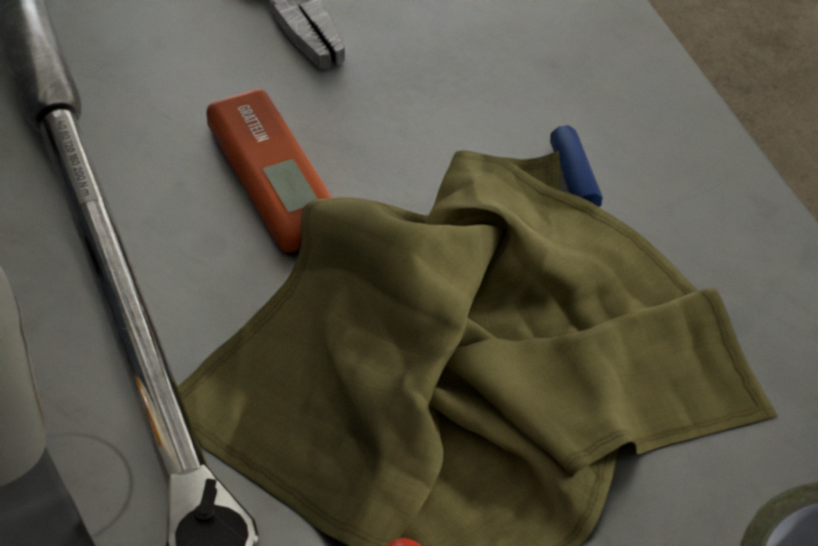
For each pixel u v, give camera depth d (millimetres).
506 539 881
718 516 894
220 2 1139
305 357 953
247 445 915
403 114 1075
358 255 945
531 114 1077
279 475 903
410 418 880
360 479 893
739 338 967
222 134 1038
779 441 924
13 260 997
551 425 896
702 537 886
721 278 995
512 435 901
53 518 874
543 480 890
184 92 1085
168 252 1002
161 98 1082
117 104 1078
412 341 915
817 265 1002
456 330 909
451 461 911
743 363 954
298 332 965
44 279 988
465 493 898
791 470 912
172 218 1019
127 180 1037
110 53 1107
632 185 1040
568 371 929
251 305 978
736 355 957
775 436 926
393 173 1044
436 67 1102
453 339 908
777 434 927
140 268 994
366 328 931
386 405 884
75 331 965
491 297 980
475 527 886
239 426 923
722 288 990
